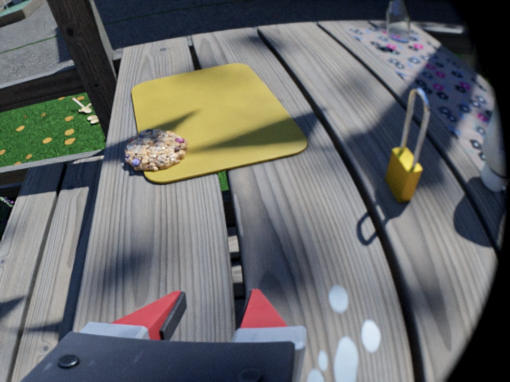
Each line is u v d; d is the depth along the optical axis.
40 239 0.818
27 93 1.016
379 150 0.326
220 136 0.425
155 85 0.567
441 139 0.295
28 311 0.677
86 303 0.315
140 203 0.389
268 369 0.074
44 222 0.857
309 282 0.257
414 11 2.115
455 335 0.152
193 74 0.561
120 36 3.004
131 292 0.310
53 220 0.853
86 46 0.862
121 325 0.126
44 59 3.112
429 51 0.431
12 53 3.639
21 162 1.915
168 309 0.145
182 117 0.478
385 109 0.368
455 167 0.261
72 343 0.107
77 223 0.822
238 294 1.007
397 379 0.159
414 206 0.258
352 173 0.335
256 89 0.478
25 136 2.116
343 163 0.335
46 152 1.911
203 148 0.418
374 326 0.201
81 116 2.088
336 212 0.295
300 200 0.321
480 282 0.166
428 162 0.284
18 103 1.044
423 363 0.156
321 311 0.234
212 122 0.450
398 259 0.232
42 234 0.829
